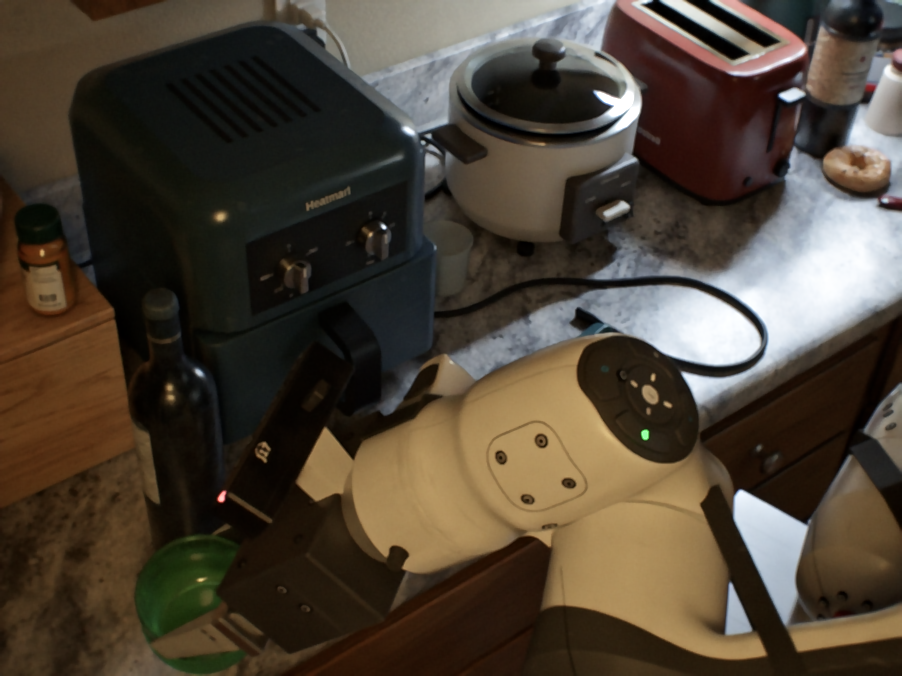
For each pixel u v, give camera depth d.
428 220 1.651
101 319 1.214
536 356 0.654
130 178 1.218
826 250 1.644
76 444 1.286
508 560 1.346
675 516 0.673
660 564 0.653
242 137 1.219
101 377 1.256
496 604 1.386
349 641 1.262
